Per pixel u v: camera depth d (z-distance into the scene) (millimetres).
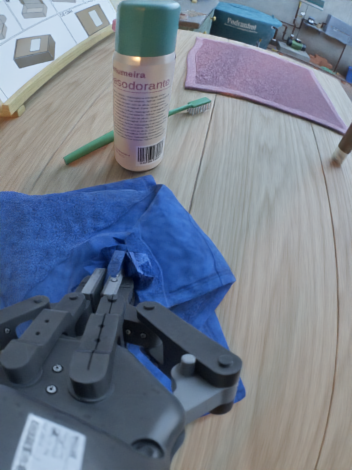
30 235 176
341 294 216
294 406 164
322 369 180
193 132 295
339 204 272
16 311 109
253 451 144
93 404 67
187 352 93
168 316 115
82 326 127
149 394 73
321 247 238
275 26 2175
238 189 259
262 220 244
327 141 335
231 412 160
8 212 179
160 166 261
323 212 262
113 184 228
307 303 208
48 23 295
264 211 250
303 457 139
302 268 224
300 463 136
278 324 197
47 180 238
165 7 121
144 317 115
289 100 369
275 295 209
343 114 402
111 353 82
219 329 186
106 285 144
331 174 297
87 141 270
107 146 268
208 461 139
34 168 244
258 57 462
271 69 435
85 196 196
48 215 183
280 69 444
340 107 417
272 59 472
